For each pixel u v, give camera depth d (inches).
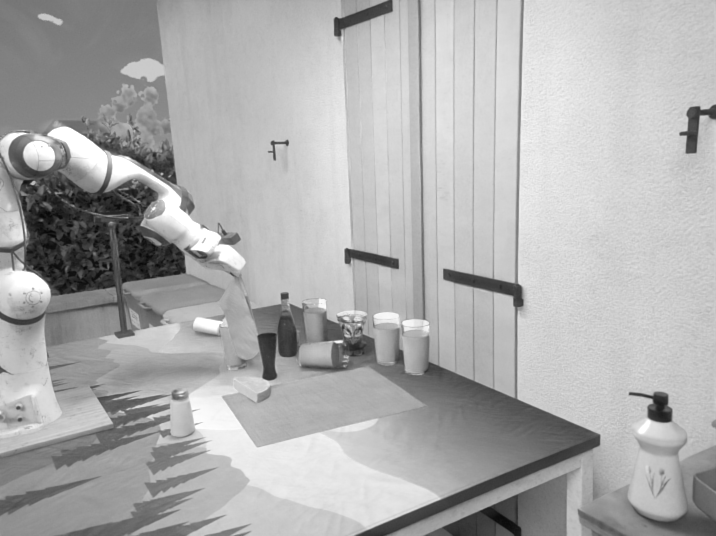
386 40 82.87
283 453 55.93
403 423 60.69
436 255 80.28
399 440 57.31
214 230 149.41
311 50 99.27
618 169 56.91
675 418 55.86
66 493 51.57
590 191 59.62
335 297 104.14
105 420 63.63
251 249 131.91
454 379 71.24
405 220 84.75
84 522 47.42
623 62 55.21
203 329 91.49
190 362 81.20
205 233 70.42
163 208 67.65
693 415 54.46
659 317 55.64
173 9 150.04
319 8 95.53
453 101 73.78
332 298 105.06
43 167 59.22
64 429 62.13
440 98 75.53
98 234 169.99
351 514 46.40
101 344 90.94
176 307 124.48
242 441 58.61
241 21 119.46
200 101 144.32
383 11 82.27
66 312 148.01
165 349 87.10
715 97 49.41
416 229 82.19
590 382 62.79
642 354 57.55
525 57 63.94
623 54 55.12
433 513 47.69
